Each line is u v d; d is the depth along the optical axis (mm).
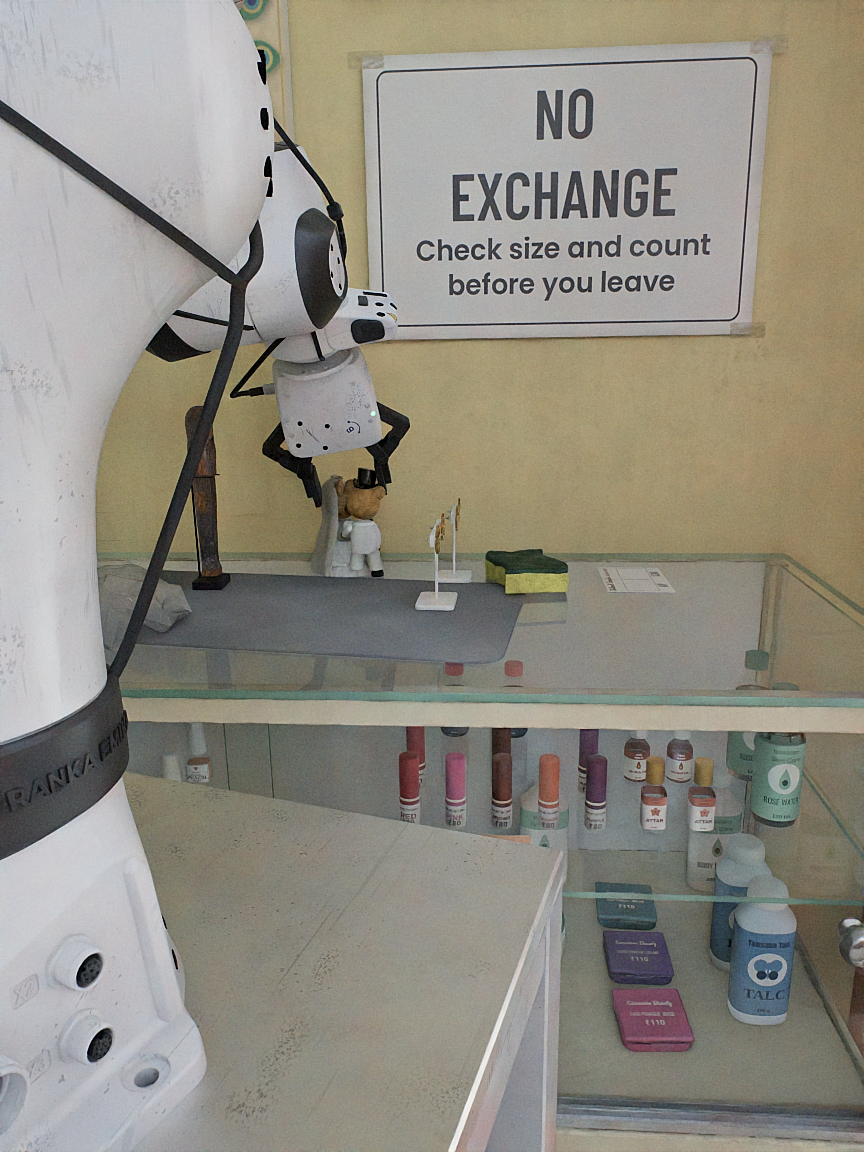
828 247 960
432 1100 307
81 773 294
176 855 459
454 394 1030
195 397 1052
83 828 301
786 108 927
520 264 981
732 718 634
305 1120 300
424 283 994
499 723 648
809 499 1033
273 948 386
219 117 245
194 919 407
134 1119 291
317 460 1062
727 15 909
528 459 1044
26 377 251
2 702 272
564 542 1067
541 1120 465
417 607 832
